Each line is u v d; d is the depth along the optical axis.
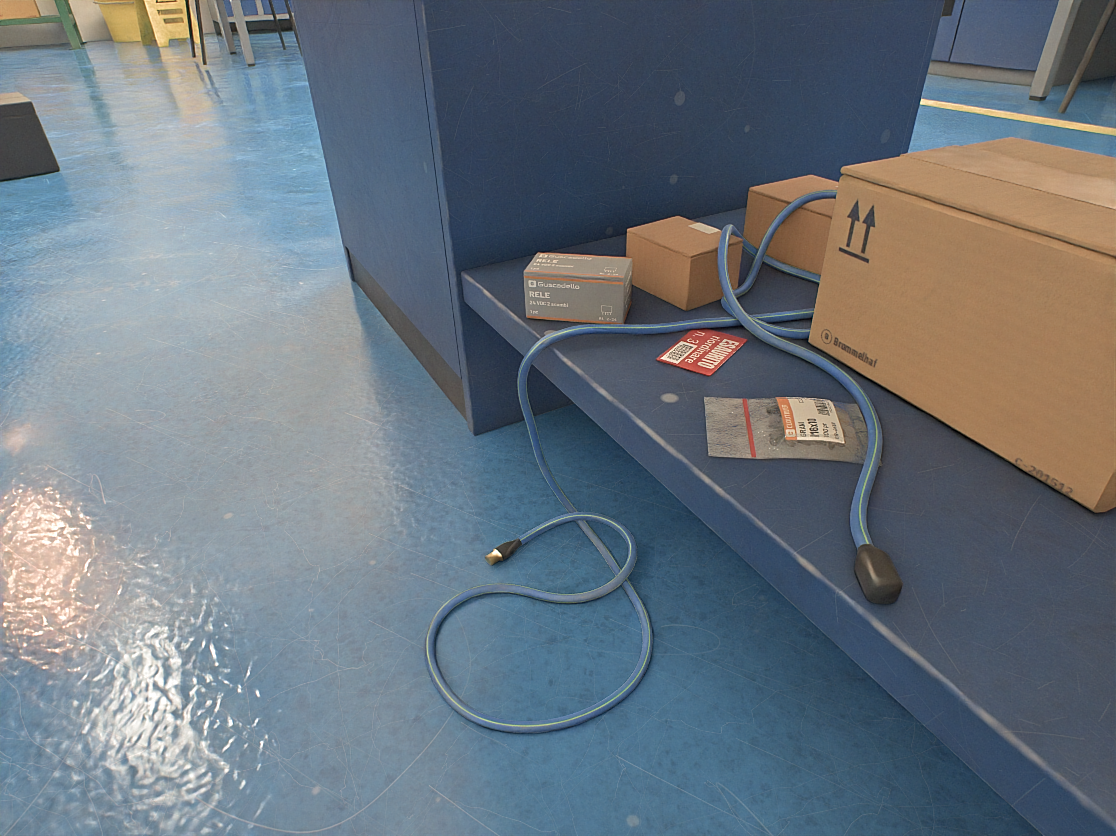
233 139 1.981
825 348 0.458
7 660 0.494
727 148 0.688
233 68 3.400
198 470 0.674
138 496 0.644
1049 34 2.009
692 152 0.669
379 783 0.411
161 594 0.542
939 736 0.265
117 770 0.423
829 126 0.740
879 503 0.338
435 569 0.555
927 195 0.361
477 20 0.517
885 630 0.276
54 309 1.011
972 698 0.249
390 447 0.697
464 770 0.416
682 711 0.444
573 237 0.650
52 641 0.507
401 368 0.832
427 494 0.633
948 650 0.267
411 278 0.743
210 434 0.726
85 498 0.644
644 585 0.534
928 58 0.767
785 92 0.689
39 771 0.424
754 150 0.706
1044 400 0.332
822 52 0.688
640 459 0.414
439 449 0.691
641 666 0.465
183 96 2.690
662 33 0.595
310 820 0.395
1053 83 2.282
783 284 0.562
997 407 0.356
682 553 0.561
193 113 2.363
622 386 0.437
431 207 0.610
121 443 0.717
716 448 0.379
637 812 0.393
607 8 0.561
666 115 0.636
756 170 0.720
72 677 0.480
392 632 0.504
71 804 0.407
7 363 0.874
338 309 0.980
